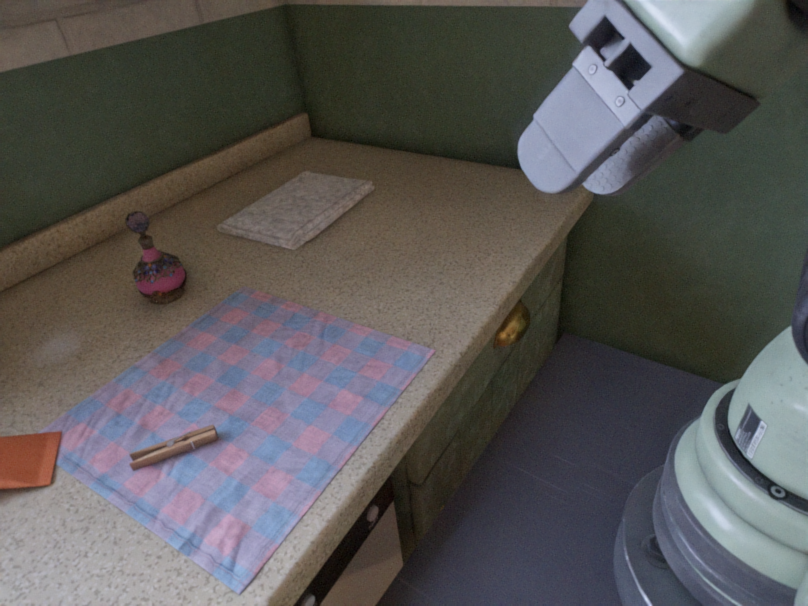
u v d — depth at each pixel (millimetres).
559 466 515
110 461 477
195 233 824
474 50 878
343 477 447
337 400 517
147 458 463
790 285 811
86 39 749
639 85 208
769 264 811
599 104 234
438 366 547
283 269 721
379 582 653
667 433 537
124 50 796
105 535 419
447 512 484
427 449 640
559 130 250
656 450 522
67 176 773
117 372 575
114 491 451
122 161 836
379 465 460
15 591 388
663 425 546
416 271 694
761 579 301
